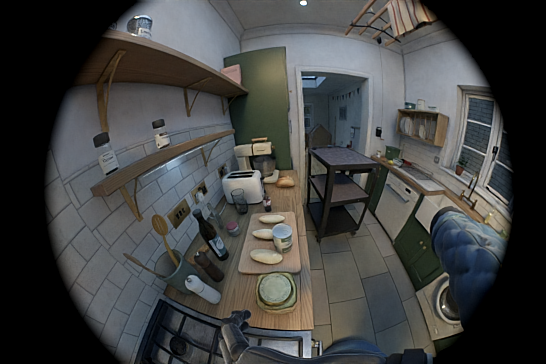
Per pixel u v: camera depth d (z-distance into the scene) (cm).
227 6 37.4
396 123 136.0
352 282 100.0
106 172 12.3
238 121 109.3
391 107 125.4
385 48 76.7
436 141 70.4
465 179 47.0
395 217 120.2
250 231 61.1
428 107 70.2
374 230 152.8
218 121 87.8
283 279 29.7
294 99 141.7
